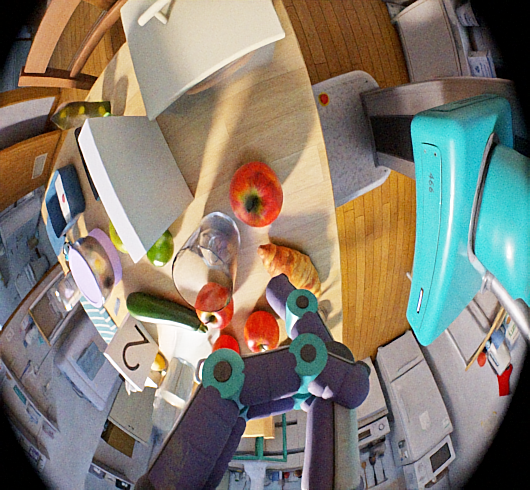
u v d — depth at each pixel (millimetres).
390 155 484
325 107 555
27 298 572
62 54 453
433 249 132
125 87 180
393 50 539
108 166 112
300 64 172
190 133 213
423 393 790
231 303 273
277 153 219
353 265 1087
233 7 96
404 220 933
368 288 1159
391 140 446
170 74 121
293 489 1019
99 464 663
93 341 993
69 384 798
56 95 569
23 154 390
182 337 379
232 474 1320
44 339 585
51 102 563
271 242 268
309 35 608
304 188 234
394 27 468
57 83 168
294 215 250
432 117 89
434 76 363
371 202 915
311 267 259
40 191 927
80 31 430
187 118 205
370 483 707
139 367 324
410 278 1036
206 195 246
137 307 287
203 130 211
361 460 970
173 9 92
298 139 210
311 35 607
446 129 73
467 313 559
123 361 286
